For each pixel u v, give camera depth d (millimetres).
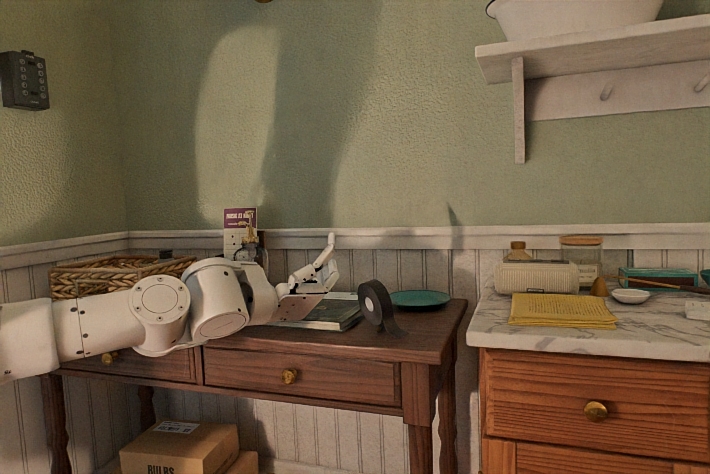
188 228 1396
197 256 1395
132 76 1408
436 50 1109
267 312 716
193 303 669
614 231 1008
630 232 998
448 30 1096
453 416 1107
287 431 1353
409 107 1144
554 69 955
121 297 615
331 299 1077
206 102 1332
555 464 700
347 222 1227
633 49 831
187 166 1375
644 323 707
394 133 1162
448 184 1131
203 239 1369
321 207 1247
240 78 1288
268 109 1270
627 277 915
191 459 1105
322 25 1196
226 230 1258
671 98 951
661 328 680
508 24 895
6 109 1132
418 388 812
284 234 1273
